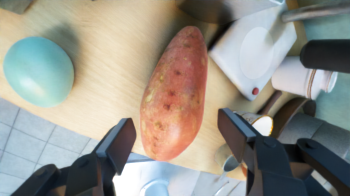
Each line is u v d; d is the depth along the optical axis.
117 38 0.139
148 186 0.416
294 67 0.230
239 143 0.061
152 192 0.392
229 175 0.373
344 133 0.240
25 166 0.794
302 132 0.308
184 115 0.109
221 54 0.176
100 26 0.128
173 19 0.156
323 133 0.270
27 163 0.796
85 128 0.158
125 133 0.075
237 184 0.759
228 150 0.275
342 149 0.219
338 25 0.211
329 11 0.132
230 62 0.188
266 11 0.182
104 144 0.058
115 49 0.142
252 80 0.223
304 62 0.131
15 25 0.092
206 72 0.133
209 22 0.174
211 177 0.920
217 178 0.881
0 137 0.660
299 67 0.221
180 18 0.159
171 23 0.157
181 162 0.258
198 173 0.522
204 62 0.128
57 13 0.106
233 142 0.069
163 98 0.111
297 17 0.178
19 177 0.791
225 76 0.223
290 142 0.325
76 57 0.129
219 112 0.089
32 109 0.124
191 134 0.119
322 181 0.247
